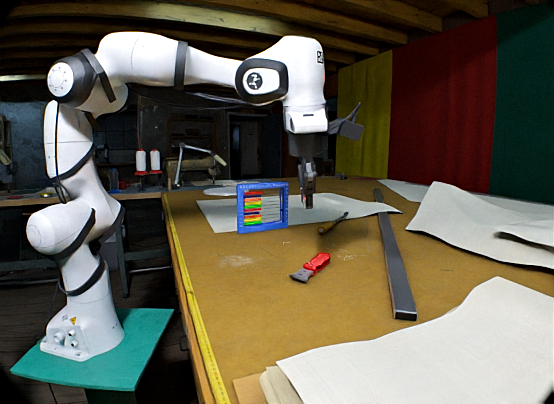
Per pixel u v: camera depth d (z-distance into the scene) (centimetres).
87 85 53.9
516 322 38.1
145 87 716.8
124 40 54.8
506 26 264.5
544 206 162.1
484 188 307.0
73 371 59.9
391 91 425.4
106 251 254.3
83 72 52.5
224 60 64.7
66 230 58.6
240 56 477.3
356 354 34.3
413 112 391.7
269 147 842.8
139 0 302.5
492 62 284.6
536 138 253.0
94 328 66.7
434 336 38.9
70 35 369.3
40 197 181.8
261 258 83.8
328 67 549.3
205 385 37.3
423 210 121.2
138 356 67.7
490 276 70.2
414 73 384.2
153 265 277.3
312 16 330.2
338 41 416.3
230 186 236.6
